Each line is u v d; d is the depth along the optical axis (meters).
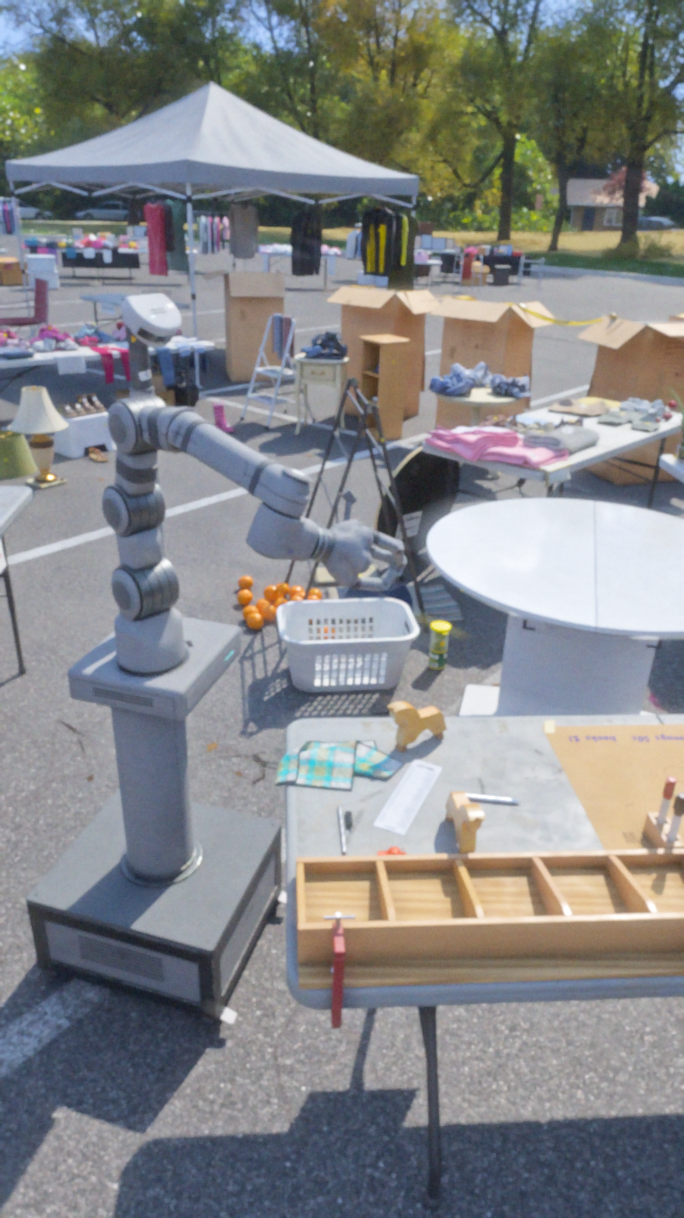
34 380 9.054
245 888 2.038
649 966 1.317
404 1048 1.988
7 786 2.823
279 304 9.045
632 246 32.004
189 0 40.689
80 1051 1.955
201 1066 1.931
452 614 4.112
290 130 10.086
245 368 9.261
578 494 5.974
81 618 3.967
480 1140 1.797
